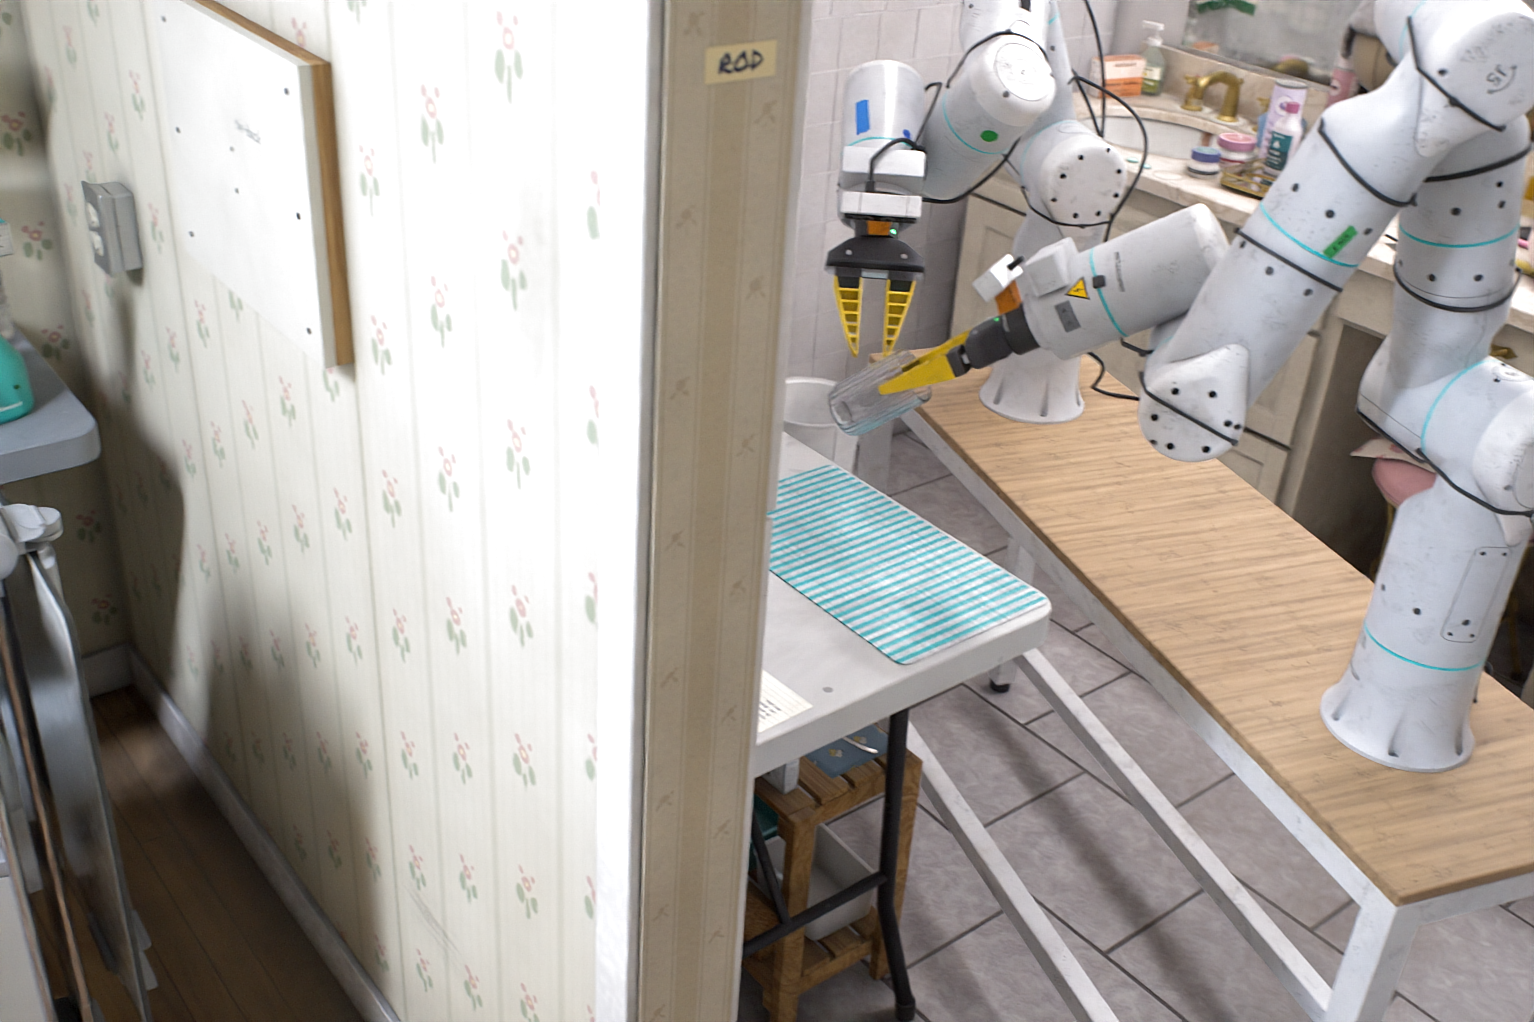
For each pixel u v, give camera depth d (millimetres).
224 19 1511
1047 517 2032
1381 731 1614
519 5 1109
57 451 1966
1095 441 2239
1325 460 3018
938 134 1812
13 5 2177
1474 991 2312
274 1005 2144
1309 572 1951
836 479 2039
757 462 1198
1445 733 1603
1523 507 1454
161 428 2186
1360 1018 1525
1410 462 2827
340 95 1397
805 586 1804
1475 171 1341
